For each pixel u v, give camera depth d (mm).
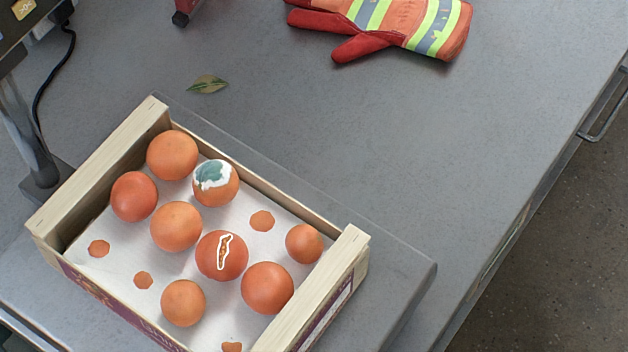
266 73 1334
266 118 1297
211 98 1313
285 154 1270
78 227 1089
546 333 1985
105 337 1044
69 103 1309
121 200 1017
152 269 1024
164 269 1024
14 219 1223
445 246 1204
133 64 1341
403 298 1066
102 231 1046
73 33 1356
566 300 2021
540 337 1981
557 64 1341
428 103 1309
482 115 1300
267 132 1286
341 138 1282
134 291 1011
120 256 1031
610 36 1365
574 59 1345
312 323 969
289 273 1021
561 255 2072
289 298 972
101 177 1023
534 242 2087
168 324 993
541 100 1312
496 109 1304
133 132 1049
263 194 1079
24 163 1263
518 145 1277
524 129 1289
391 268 1084
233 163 1065
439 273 1186
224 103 1309
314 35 1366
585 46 1356
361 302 1064
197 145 1092
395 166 1261
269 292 959
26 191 1192
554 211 2124
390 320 1053
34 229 991
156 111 1062
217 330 990
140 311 1000
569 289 2033
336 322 1052
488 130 1288
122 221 1052
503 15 1384
